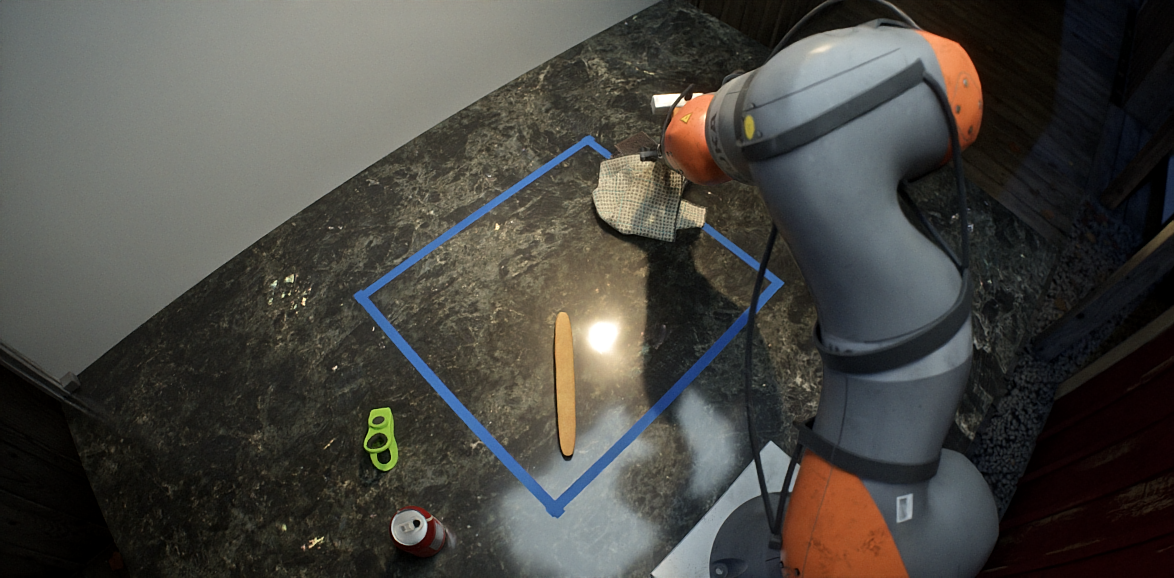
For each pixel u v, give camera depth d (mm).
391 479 887
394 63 1125
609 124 1351
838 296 441
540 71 1453
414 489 881
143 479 843
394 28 1068
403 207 1195
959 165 407
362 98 1122
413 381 985
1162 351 1259
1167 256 1310
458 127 1331
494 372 1001
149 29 710
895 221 410
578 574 820
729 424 962
